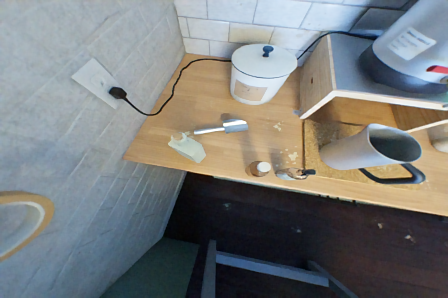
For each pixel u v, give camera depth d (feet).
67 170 0.940
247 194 3.925
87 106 0.956
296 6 1.387
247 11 1.493
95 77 0.926
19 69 0.628
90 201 1.182
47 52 0.704
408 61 0.928
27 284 0.895
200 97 1.750
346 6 1.328
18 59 0.617
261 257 3.316
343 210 3.781
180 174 3.701
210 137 1.506
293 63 1.301
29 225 0.620
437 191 1.293
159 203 2.772
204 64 2.023
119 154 1.361
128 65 1.191
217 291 3.048
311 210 3.770
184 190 3.949
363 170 1.213
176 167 1.359
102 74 0.970
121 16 1.024
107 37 0.963
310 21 1.484
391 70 1.017
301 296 3.032
